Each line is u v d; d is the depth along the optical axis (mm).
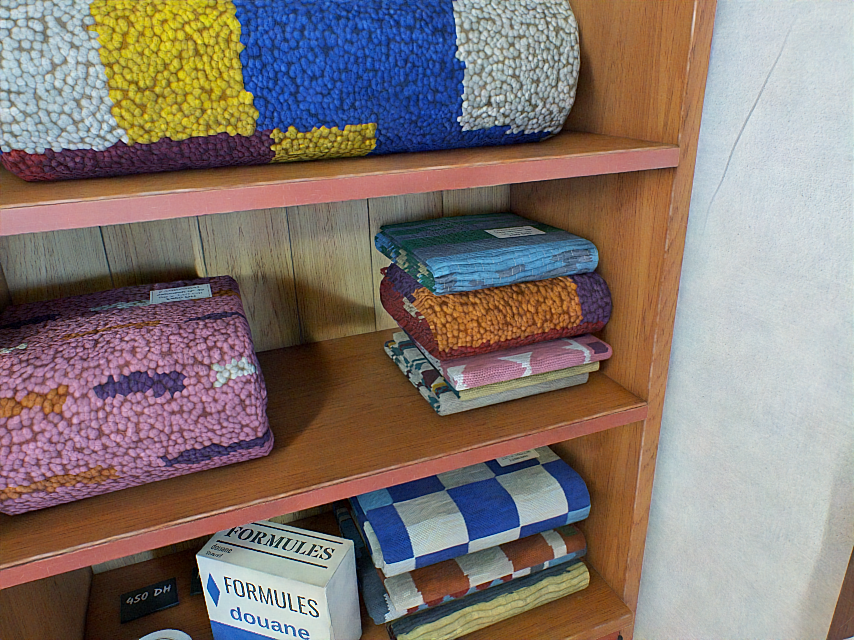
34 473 670
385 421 911
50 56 566
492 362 891
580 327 928
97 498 765
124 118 607
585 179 996
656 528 1107
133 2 588
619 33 867
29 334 756
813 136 716
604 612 1068
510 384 901
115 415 685
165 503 752
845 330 718
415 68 684
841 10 664
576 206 1031
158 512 737
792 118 737
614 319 984
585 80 955
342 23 651
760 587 902
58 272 987
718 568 977
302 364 1097
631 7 837
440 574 984
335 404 962
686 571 1049
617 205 932
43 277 981
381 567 982
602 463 1083
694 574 1032
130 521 724
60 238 971
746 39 778
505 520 993
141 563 1208
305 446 857
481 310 862
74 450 675
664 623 1130
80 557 689
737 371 877
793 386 795
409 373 1027
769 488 858
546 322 899
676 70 781
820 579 805
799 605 842
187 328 750
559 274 899
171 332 741
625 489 1031
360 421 914
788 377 800
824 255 728
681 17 760
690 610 1056
